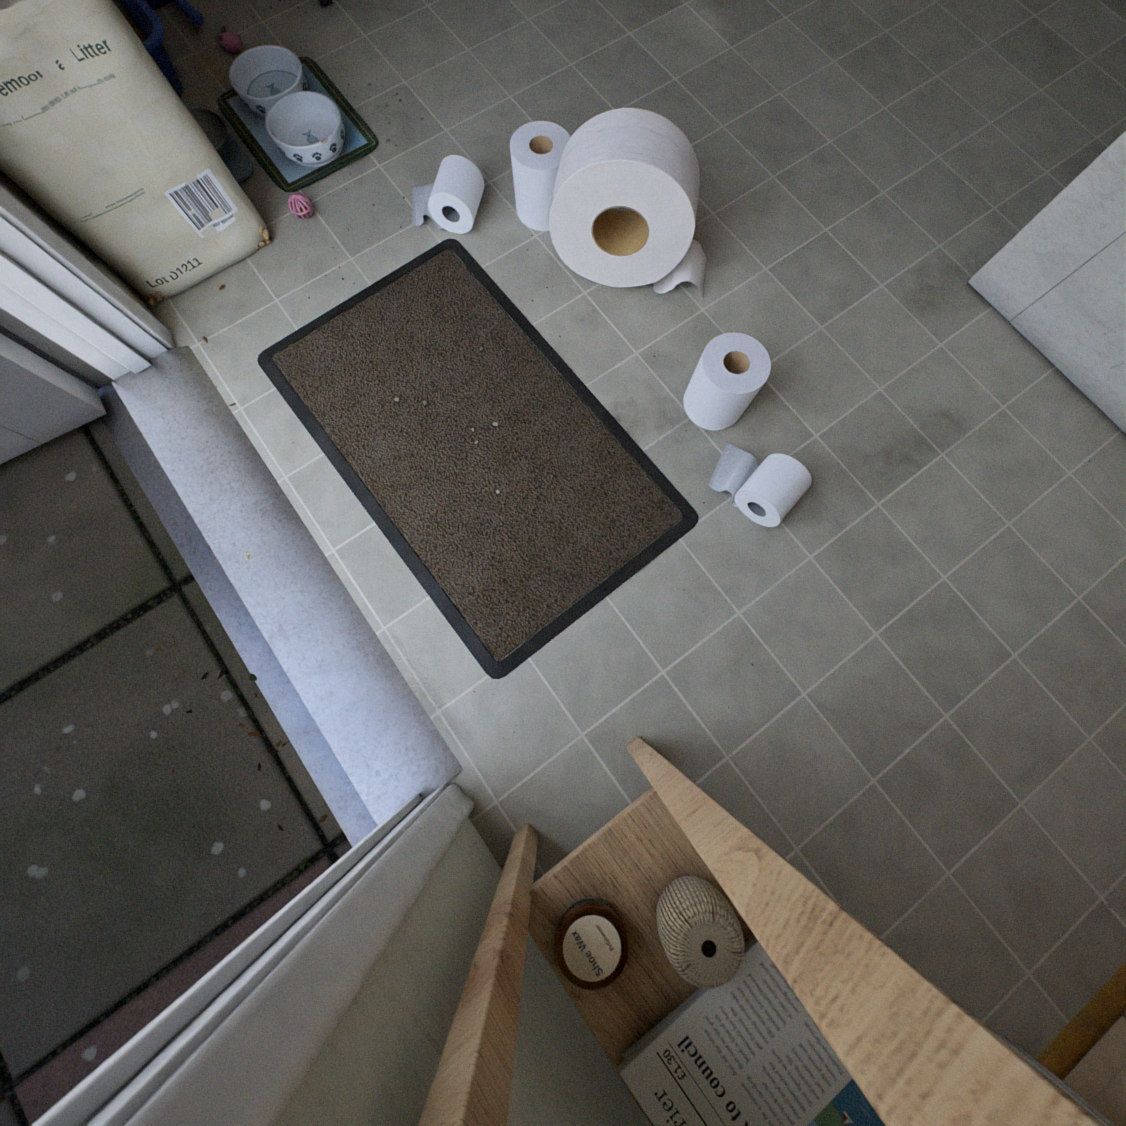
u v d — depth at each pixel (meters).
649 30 1.017
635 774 0.702
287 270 0.874
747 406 0.778
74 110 0.617
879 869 0.681
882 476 0.810
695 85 0.987
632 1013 0.485
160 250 0.787
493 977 0.339
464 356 0.836
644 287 0.881
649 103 0.975
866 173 0.947
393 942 0.379
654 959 0.496
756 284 0.887
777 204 0.927
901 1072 0.130
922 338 0.869
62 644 0.726
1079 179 0.698
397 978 0.358
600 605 0.754
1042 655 0.751
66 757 0.694
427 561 0.758
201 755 0.697
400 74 0.978
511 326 0.851
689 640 0.745
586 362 0.845
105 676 0.719
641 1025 0.483
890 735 0.721
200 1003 0.265
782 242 0.908
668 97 0.979
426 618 0.744
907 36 1.028
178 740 0.701
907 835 0.691
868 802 0.700
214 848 0.671
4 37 0.544
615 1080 0.570
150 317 0.797
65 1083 0.612
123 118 0.646
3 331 0.673
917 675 0.740
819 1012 0.160
